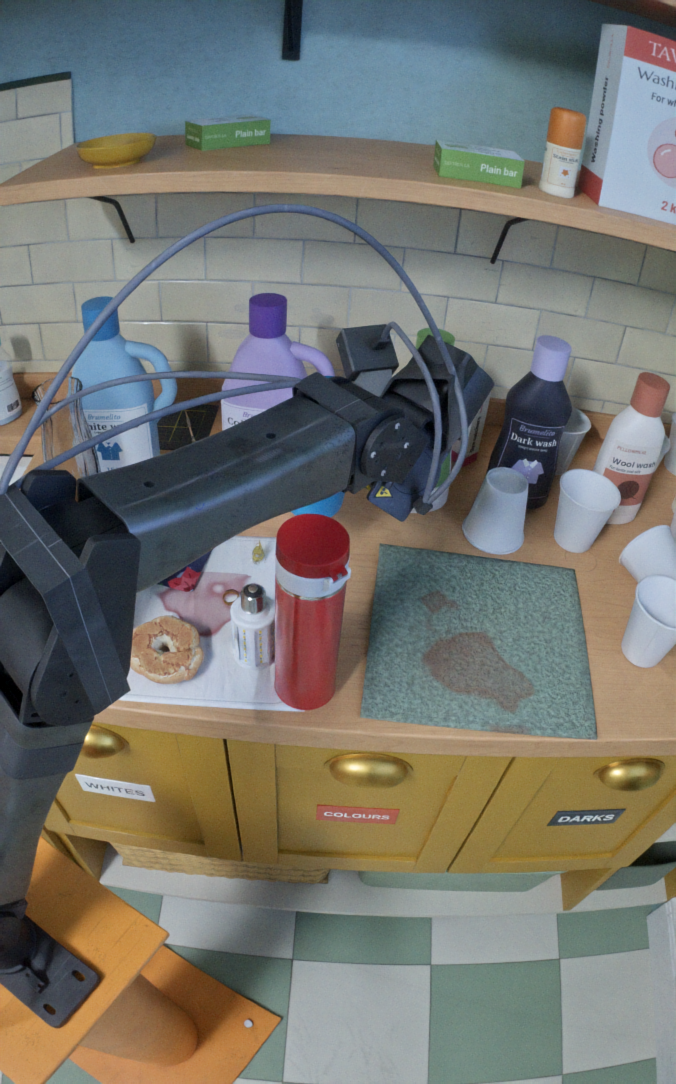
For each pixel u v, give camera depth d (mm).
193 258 984
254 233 954
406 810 888
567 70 735
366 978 1283
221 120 744
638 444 891
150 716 731
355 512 979
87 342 322
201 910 1378
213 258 984
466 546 942
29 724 380
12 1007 470
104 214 929
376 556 918
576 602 871
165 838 1011
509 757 763
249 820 921
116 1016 625
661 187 647
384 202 909
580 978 1268
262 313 825
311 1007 1228
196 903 1389
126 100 803
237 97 805
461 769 786
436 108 805
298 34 728
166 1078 1064
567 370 1082
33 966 501
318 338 1077
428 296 1013
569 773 791
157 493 371
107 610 349
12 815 387
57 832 1101
